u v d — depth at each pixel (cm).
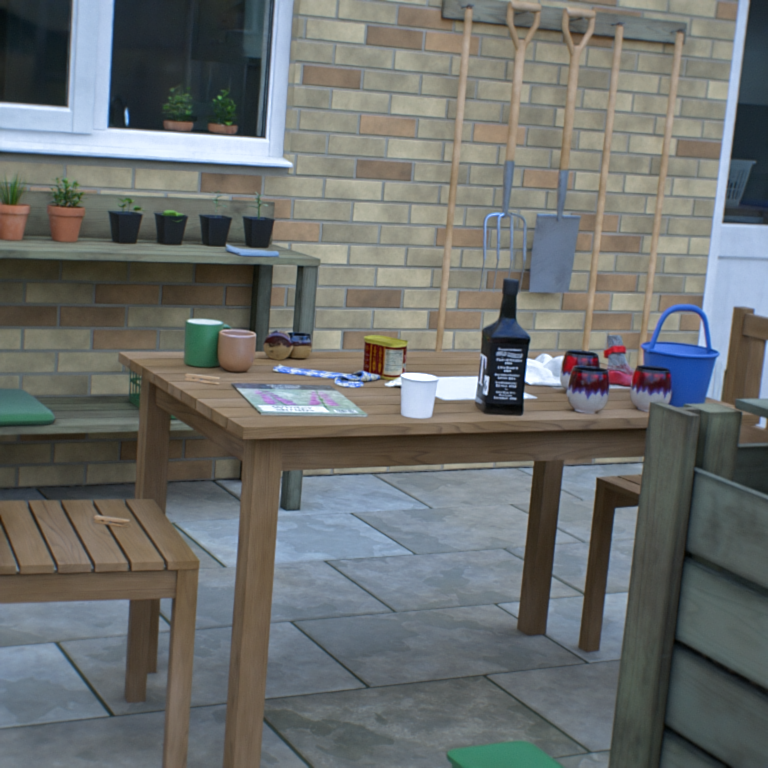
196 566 293.7
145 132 504.5
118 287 504.3
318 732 330.5
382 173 539.0
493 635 400.0
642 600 269.0
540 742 334.9
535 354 391.9
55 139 490.5
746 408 262.8
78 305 499.8
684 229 602.1
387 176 540.0
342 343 545.4
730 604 252.6
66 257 451.8
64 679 348.0
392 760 319.6
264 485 289.4
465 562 461.8
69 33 487.1
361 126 531.8
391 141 538.1
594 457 324.6
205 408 298.1
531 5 542.3
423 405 300.9
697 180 600.1
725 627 253.8
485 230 551.9
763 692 248.3
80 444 509.0
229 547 457.1
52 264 493.0
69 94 490.5
